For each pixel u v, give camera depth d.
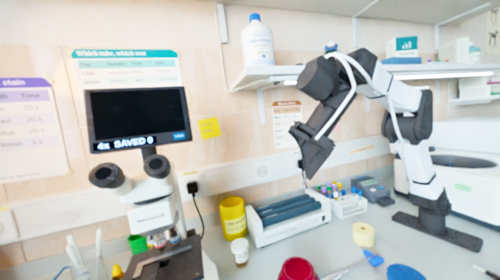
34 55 0.501
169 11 0.607
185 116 0.372
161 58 0.600
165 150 0.630
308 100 0.808
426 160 0.475
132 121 0.337
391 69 0.632
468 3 0.856
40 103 0.510
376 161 0.984
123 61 0.566
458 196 0.583
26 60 0.496
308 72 0.324
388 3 0.781
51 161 0.528
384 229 0.584
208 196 0.693
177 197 0.425
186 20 0.626
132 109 0.340
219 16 0.646
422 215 0.551
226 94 0.685
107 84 0.558
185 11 0.623
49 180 0.533
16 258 0.522
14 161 0.501
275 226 0.584
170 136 0.356
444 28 1.099
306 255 0.513
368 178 0.827
